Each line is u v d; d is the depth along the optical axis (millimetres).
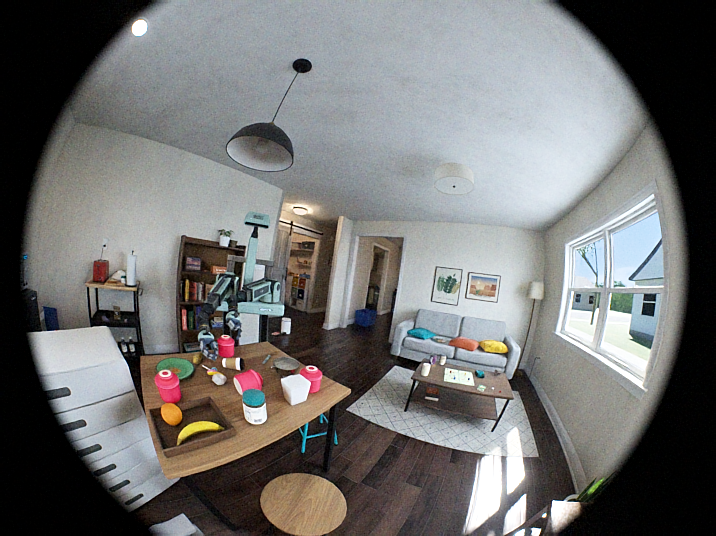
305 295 5157
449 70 569
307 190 2766
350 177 2198
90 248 598
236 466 595
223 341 822
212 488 343
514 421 1068
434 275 3317
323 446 1003
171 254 1531
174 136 1082
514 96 537
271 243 2766
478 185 1727
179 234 1591
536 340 2057
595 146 389
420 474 739
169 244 1497
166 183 1323
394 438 1148
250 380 597
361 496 575
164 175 1273
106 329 331
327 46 532
